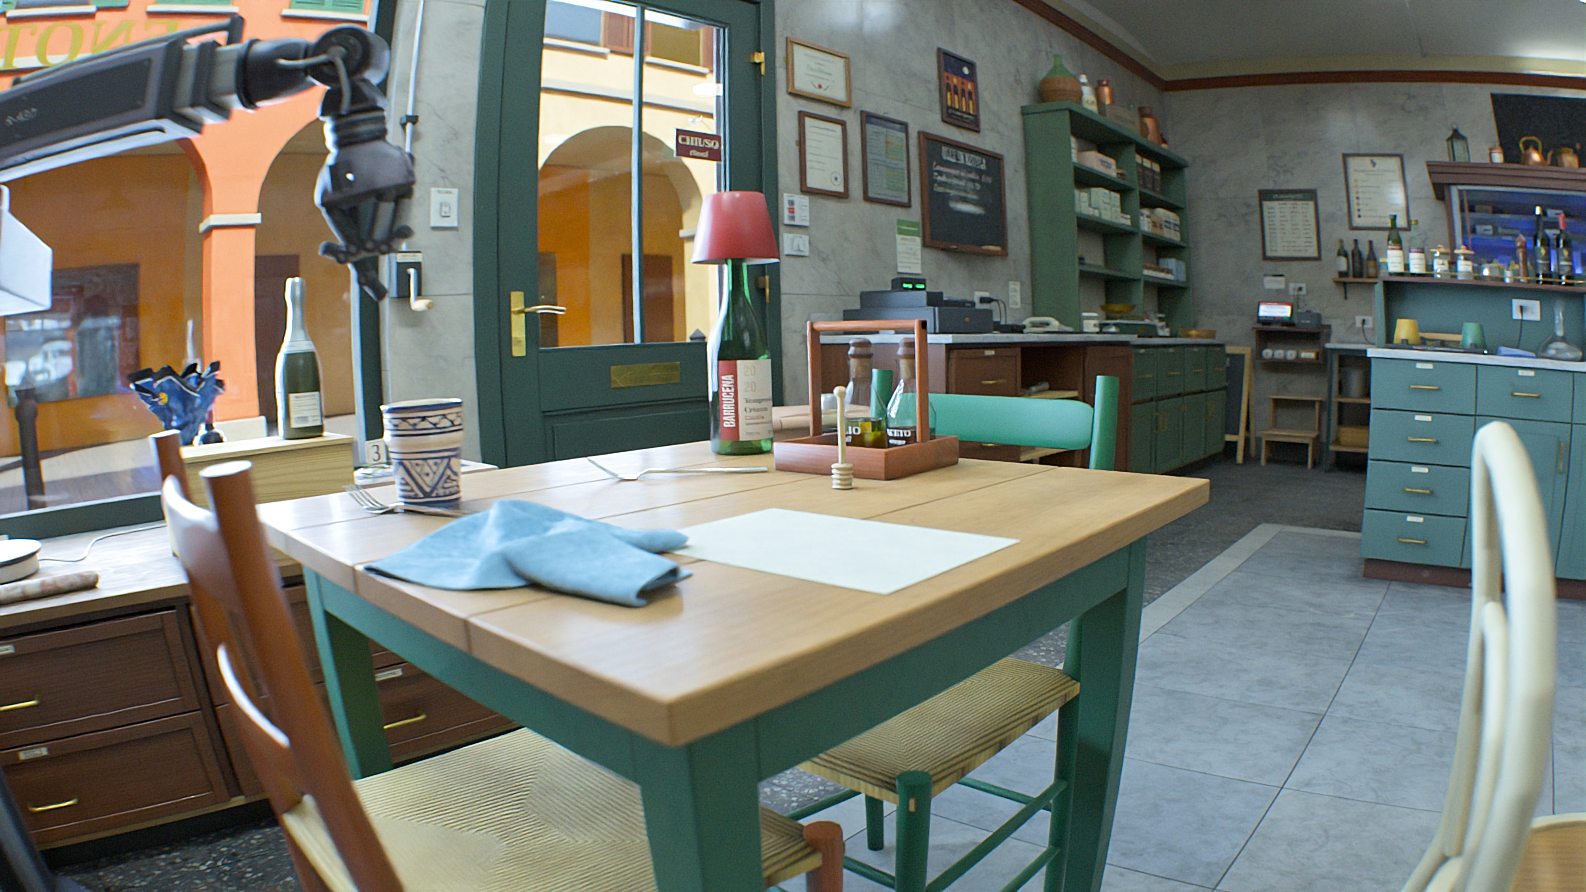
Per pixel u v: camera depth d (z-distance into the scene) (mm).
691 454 1210
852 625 487
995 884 1290
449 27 2082
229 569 411
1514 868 311
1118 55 5195
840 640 469
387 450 2201
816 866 726
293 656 433
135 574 1259
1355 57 4850
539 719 566
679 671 420
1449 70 4378
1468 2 3619
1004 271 4261
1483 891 320
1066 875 991
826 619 499
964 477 974
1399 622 2337
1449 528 2561
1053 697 1051
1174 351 4745
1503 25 3737
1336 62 4955
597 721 519
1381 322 2919
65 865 1033
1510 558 355
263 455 1374
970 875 1323
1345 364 5396
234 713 700
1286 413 5734
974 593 564
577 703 435
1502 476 392
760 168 3016
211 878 1140
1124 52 5334
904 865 841
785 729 521
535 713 568
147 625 1178
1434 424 2562
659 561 556
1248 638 2354
